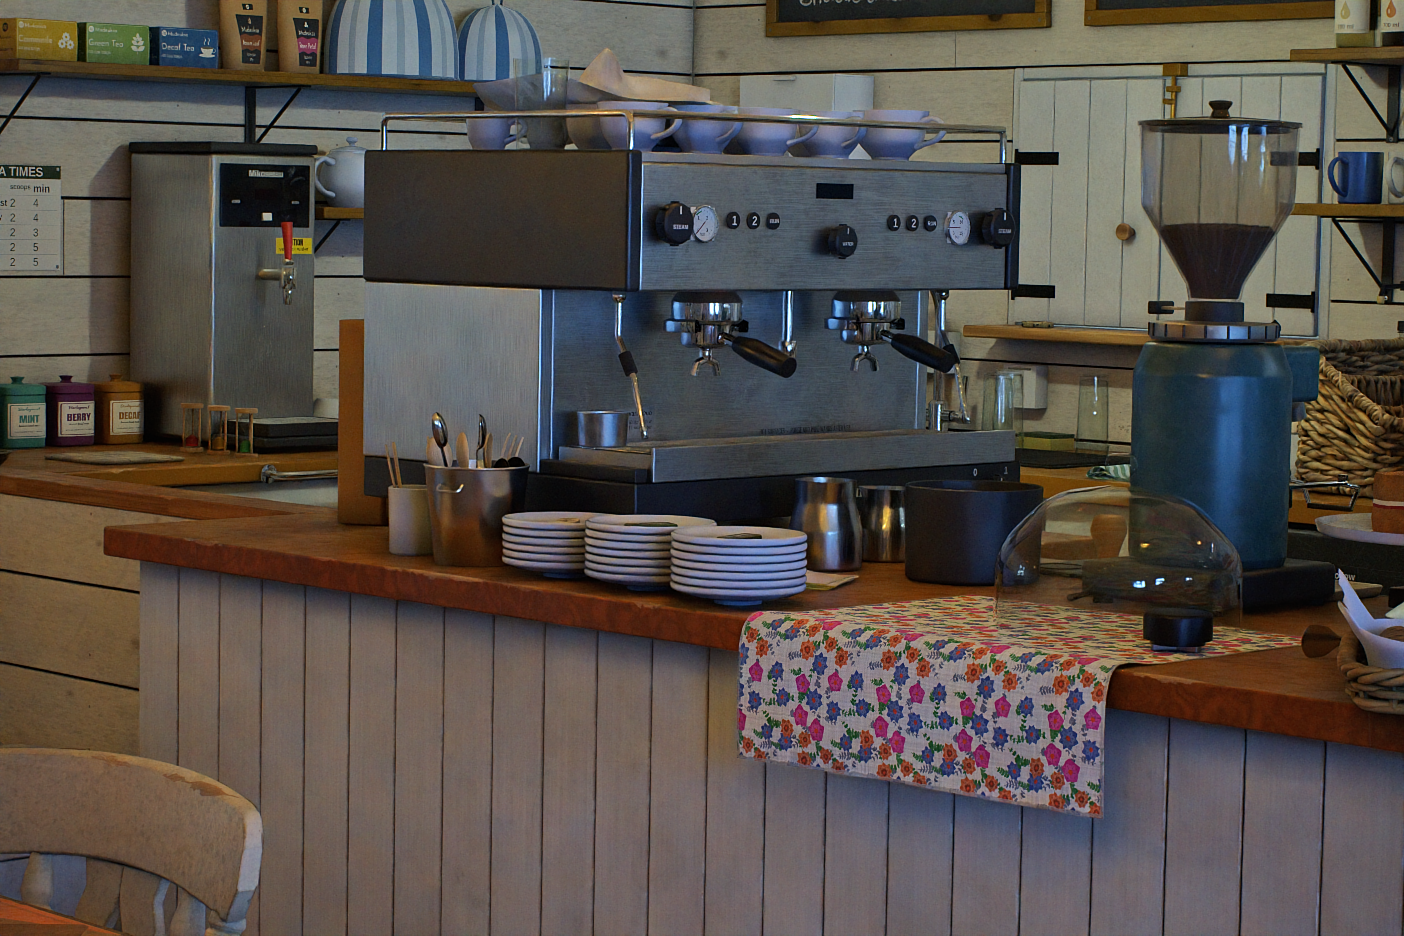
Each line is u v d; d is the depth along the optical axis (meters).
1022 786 3.380
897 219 4.432
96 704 5.232
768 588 3.753
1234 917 3.279
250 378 6.375
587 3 7.301
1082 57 6.725
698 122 4.294
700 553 3.758
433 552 4.183
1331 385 5.709
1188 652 3.442
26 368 6.372
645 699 3.878
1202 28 6.507
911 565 4.080
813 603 3.827
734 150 4.566
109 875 3.001
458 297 4.336
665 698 3.854
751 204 4.246
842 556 4.160
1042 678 3.363
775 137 4.386
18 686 5.391
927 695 3.470
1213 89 6.478
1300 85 6.331
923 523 4.055
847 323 4.477
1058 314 6.781
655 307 4.361
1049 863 3.447
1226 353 3.790
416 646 4.177
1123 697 3.304
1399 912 3.140
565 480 4.203
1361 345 5.856
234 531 4.542
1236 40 6.450
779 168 4.277
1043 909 3.455
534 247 4.220
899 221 4.435
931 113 7.024
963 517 4.025
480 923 4.110
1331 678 3.277
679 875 3.849
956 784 3.445
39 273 6.377
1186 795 3.315
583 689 3.955
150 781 2.969
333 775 4.310
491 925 4.095
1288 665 3.367
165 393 6.415
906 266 4.456
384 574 4.137
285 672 4.375
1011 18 6.827
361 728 4.264
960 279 4.533
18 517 5.369
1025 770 3.376
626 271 4.100
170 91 6.557
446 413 4.363
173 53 6.382
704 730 3.809
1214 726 3.287
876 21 7.096
